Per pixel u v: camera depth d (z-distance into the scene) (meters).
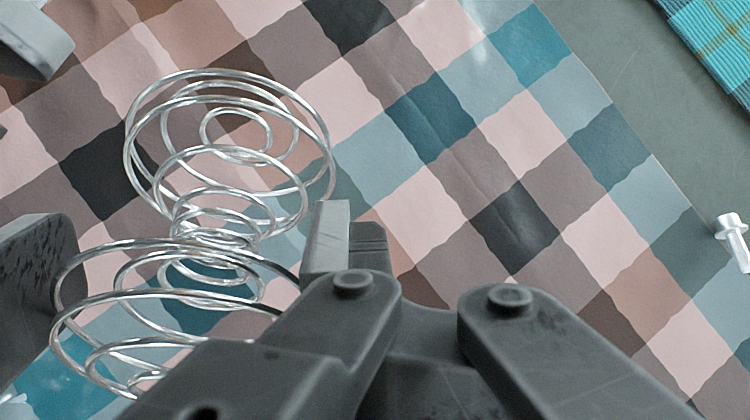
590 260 0.298
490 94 0.308
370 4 0.309
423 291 0.283
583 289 0.294
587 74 0.316
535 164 0.304
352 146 0.292
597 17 0.328
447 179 0.295
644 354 0.293
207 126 0.281
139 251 0.268
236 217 0.109
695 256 0.307
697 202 0.314
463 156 0.298
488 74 0.310
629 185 0.310
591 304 0.293
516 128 0.306
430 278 0.285
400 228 0.287
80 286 0.109
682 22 0.331
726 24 0.335
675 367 0.294
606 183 0.308
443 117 0.301
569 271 0.295
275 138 0.288
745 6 0.340
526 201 0.299
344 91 0.298
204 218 0.275
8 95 0.274
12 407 0.244
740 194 0.319
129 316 0.262
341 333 0.055
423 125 0.298
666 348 0.295
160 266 0.103
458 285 0.286
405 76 0.303
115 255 0.266
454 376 0.058
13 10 0.067
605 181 0.308
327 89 0.297
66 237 0.104
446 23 0.313
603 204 0.305
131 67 0.283
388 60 0.303
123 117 0.279
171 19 0.292
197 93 0.285
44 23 0.070
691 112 0.325
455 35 0.312
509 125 0.306
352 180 0.289
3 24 0.066
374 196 0.289
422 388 0.060
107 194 0.272
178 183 0.277
